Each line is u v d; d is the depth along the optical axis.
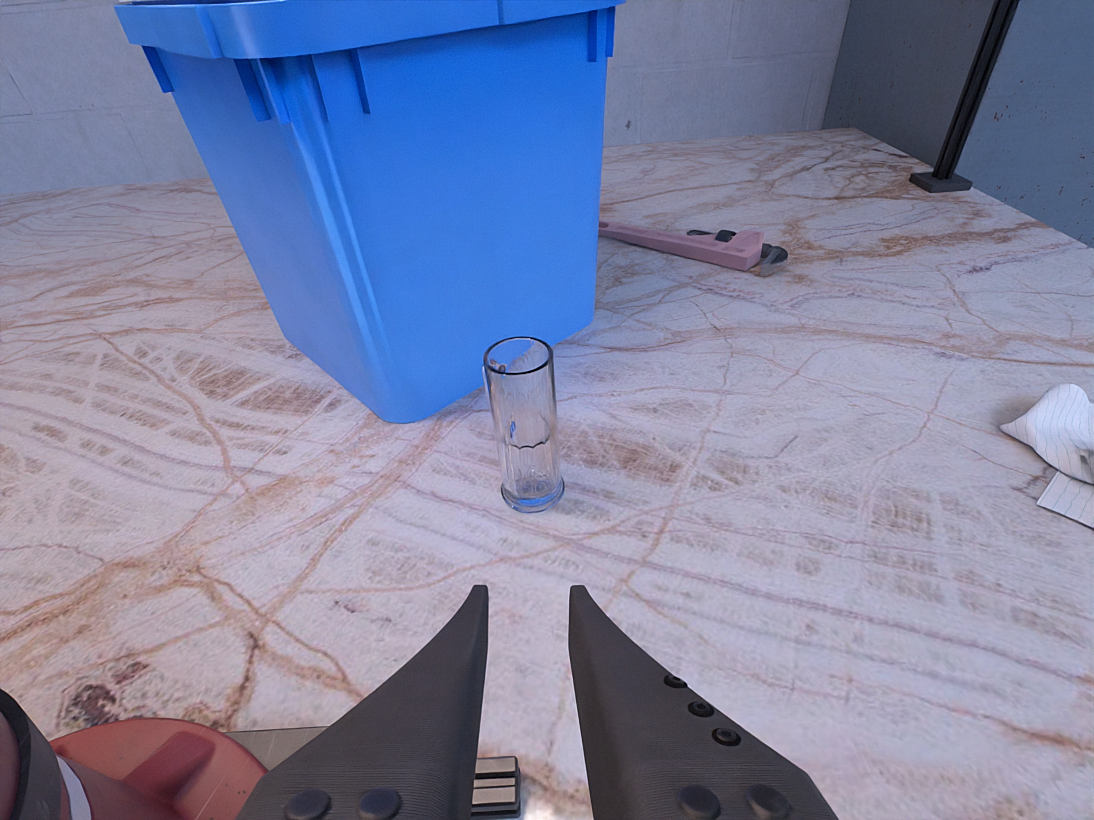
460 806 0.068
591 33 0.427
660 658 0.316
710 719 0.076
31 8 1.184
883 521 0.379
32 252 0.887
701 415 0.476
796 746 0.278
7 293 0.770
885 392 0.484
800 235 0.746
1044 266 0.637
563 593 0.353
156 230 0.929
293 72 0.314
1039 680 0.294
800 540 0.372
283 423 0.505
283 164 0.367
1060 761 0.265
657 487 0.416
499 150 0.421
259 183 0.422
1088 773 0.261
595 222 0.535
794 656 0.312
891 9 1.065
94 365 0.606
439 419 0.495
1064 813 0.250
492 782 0.259
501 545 0.385
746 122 1.347
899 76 1.054
